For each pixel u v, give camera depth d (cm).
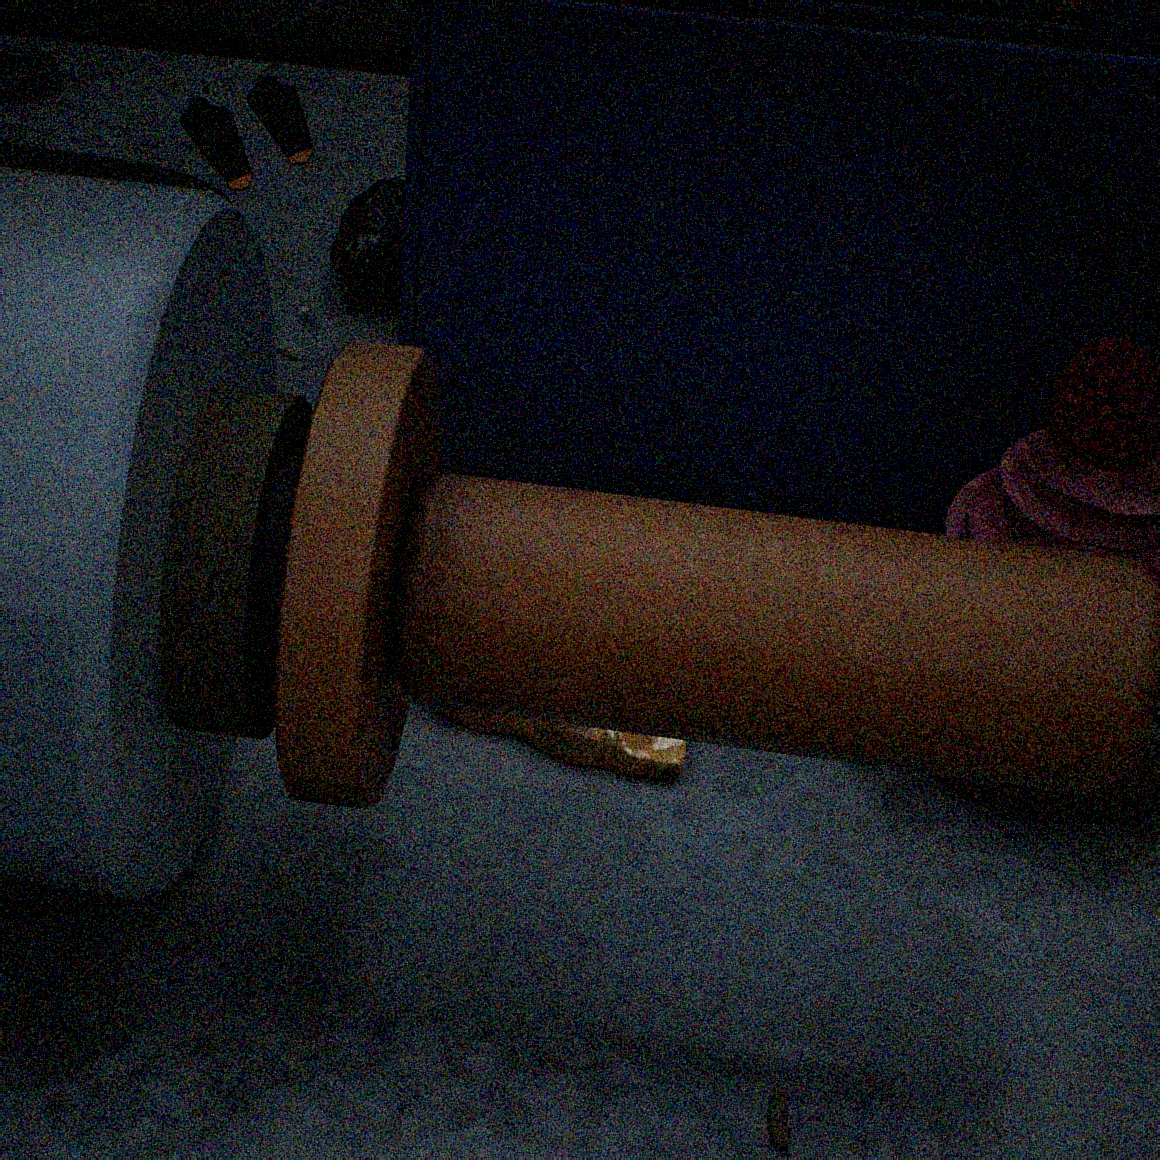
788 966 34.7
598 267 41.0
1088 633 28.7
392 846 36.7
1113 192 38.5
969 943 35.4
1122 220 38.8
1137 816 38.3
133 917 34.9
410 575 29.7
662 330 41.6
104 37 303.1
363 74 68.3
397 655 30.4
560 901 35.7
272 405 29.9
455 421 43.5
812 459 42.7
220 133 62.8
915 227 39.5
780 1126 31.4
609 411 42.8
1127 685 28.6
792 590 29.1
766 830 37.6
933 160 38.7
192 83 66.8
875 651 28.9
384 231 53.0
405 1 38.5
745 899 36.0
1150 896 36.6
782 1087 32.5
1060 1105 32.4
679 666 29.4
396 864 36.3
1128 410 34.9
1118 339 35.2
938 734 29.4
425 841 36.8
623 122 39.2
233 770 38.2
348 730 29.0
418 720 39.7
